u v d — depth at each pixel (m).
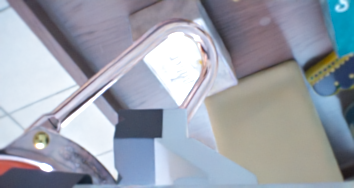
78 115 1.778
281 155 0.541
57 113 0.123
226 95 0.599
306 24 0.557
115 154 0.114
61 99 1.704
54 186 0.076
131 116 0.122
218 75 0.532
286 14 0.541
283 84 0.582
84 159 0.126
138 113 0.123
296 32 0.563
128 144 0.113
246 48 0.570
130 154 0.114
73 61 0.510
